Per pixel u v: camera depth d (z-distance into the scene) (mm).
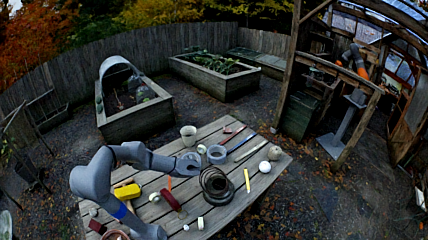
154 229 431
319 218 1211
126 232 504
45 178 1320
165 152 903
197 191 709
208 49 4945
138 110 1889
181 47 4288
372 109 1018
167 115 2262
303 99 1927
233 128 1091
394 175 1346
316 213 1266
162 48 3924
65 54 2186
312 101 1900
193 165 619
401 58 1918
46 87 2122
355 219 1071
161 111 2158
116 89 2663
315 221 1196
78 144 1987
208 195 651
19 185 984
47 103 2287
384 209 994
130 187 646
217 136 1024
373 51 1709
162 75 4284
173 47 4124
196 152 851
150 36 3504
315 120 2186
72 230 930
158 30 3549
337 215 1183
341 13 2843
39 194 1080
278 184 1611
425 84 693
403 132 1387
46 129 2145
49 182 1297
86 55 2609
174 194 689
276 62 4162
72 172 202
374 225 897
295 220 1241
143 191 686
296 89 2336
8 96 1198
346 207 1230
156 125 2212
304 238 1073
